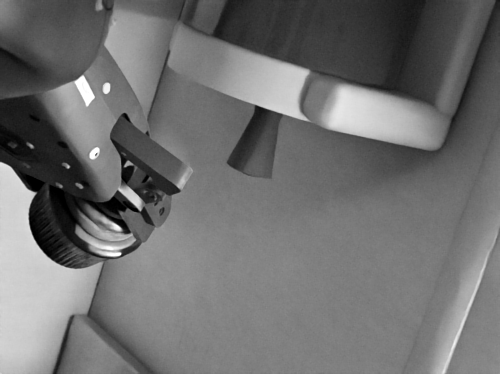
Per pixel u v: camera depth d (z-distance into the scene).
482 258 0.884
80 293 1.300
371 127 0.853
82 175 0.502
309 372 1.023
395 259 0.959
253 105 1.130
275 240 1.080
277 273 1.072
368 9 0.852
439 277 0.917
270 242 1.086
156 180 0.520
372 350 0.967
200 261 1.166
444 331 0.905
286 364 1.048
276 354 1.060
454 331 0.897
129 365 1.200
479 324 0.882
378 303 0.968
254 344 1.086
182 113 1.222
